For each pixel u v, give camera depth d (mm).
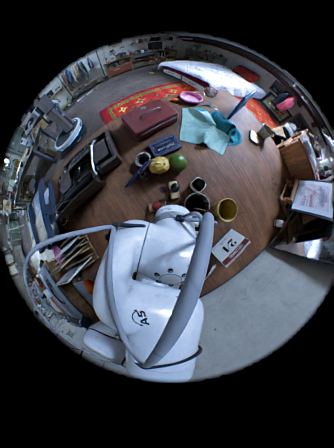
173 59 1053
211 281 491
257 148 507
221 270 493
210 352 108
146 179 470
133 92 1175
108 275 83
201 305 101
